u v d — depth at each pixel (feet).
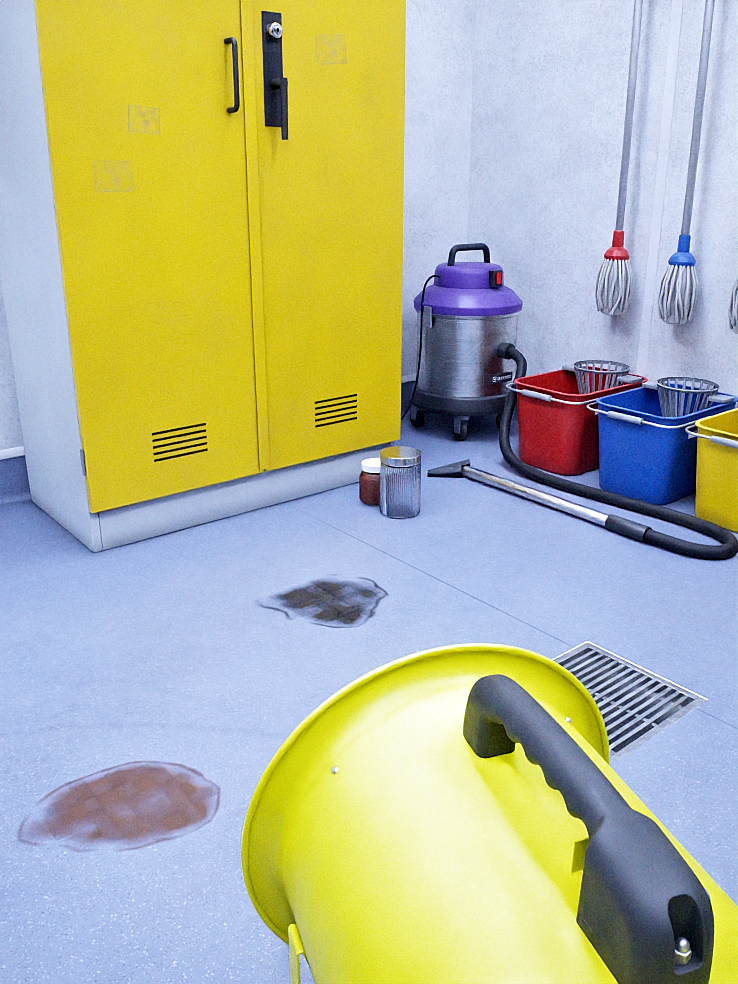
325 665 4.914
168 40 5.589
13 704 4.519
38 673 4.811
